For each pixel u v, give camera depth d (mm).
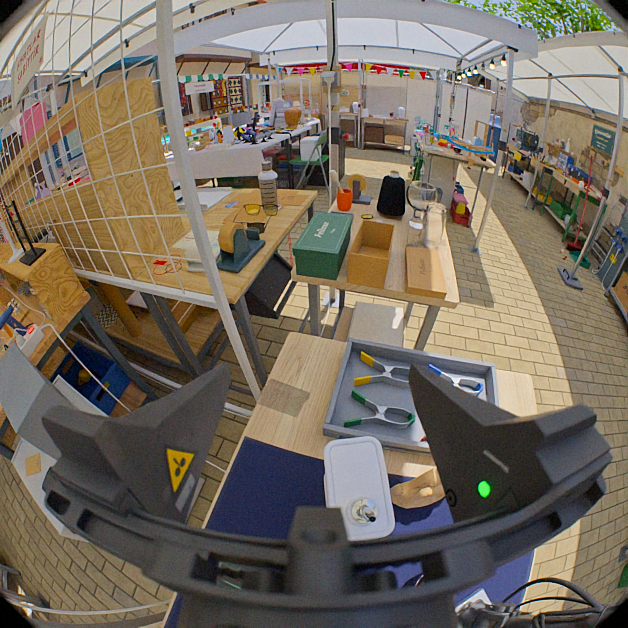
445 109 4415
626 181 1332
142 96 529
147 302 859
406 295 648
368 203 1018
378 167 4034
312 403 501
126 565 575
